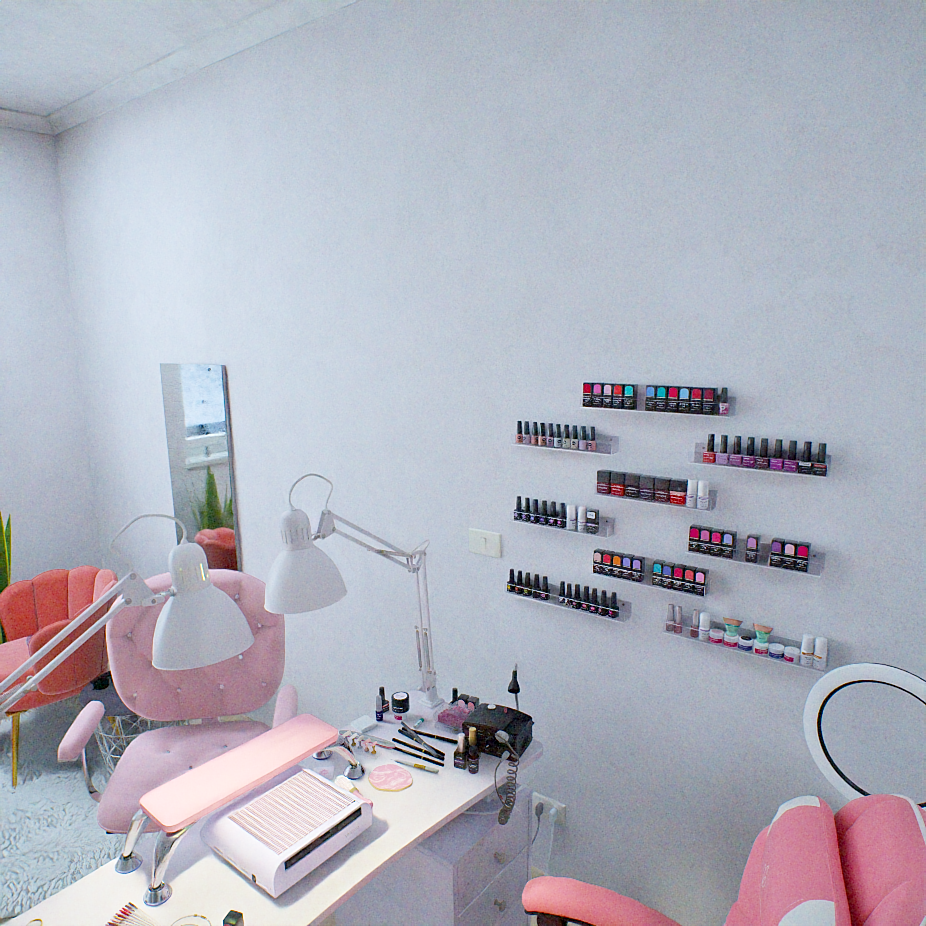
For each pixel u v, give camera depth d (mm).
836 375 1472
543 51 1751
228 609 1167
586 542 1919
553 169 1791
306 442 2571
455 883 1563
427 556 2294
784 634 1630
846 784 1360
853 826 925
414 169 2063
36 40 2411
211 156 2640
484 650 2211
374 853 1391
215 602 1156
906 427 1408
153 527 3390
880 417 1434
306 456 2584
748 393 1591
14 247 3292
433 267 2081
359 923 1823
